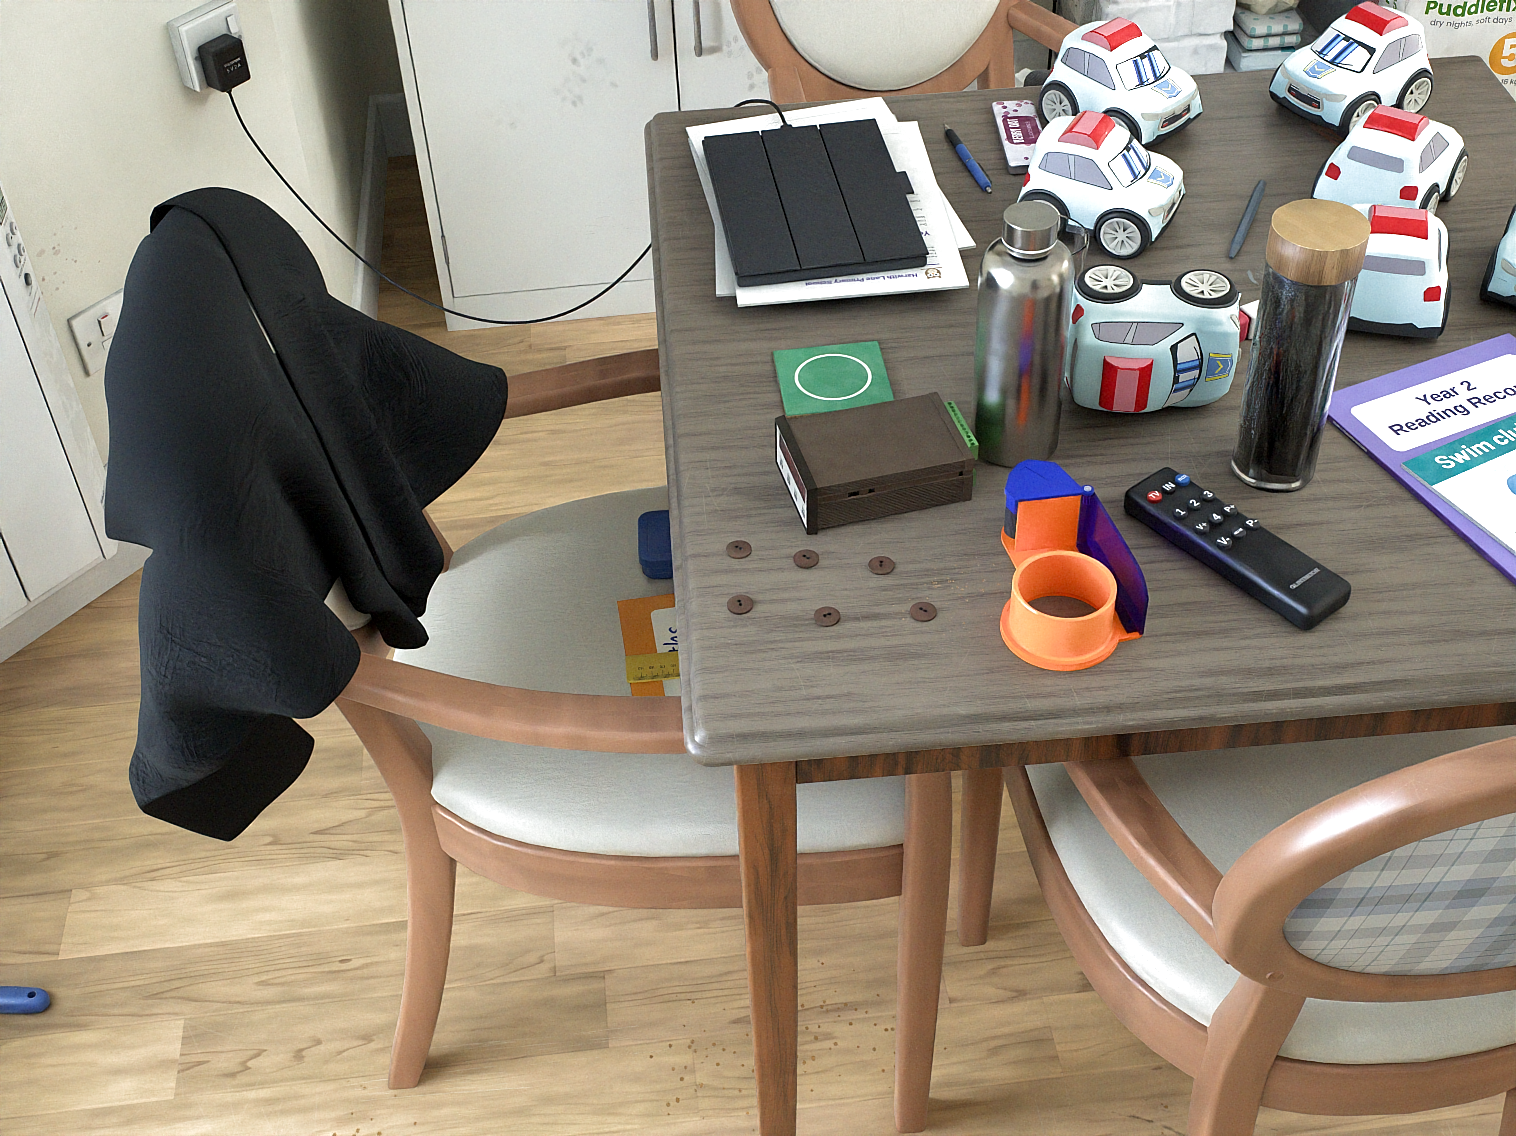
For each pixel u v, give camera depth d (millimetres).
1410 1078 1428
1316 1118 1883
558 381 1803
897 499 1449
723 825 1582
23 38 2113
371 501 1597
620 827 1586
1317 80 1833
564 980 2040
